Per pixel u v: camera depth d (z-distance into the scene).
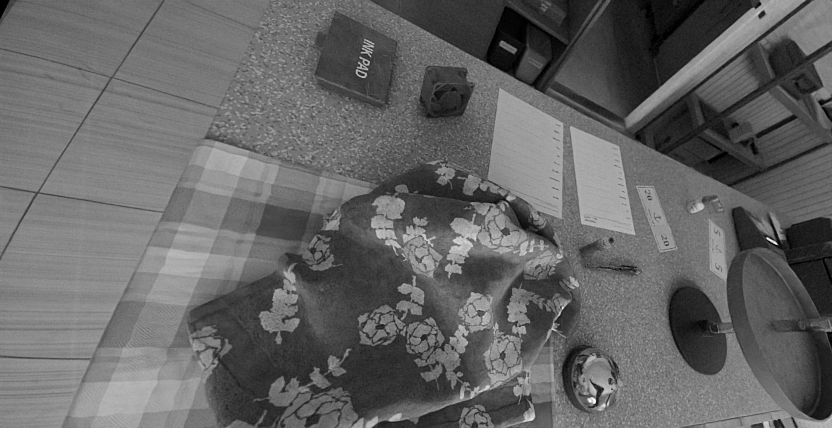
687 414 0.455
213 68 1.098
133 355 0.200
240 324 0.224
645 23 3.480
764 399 0.576
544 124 0.498
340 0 0.369
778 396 0.361
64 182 0.830
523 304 0.314
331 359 0.231
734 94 2.184
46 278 0.763
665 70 3.030
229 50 1.143
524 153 0.451
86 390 0.186
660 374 0.453
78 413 0.181
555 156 0.487
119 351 0.197
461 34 1.406
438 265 0.271
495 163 0.415
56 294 0.764
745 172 2.700
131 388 0.196
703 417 0.472
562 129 0.519
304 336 0.236
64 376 0.732
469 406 0.283
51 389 0.715
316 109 0.312
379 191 0.290
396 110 0.360
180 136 0.989
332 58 0.324
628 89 2.760
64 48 0.909
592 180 0.518
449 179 0.309
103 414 0.187
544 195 0.445
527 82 1.733
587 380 0.336
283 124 0.292
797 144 2.397
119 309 0.204
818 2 1.611
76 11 0.948
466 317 0.274
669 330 0.497
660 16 3.228
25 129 0.818
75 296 0.779
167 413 0.201
